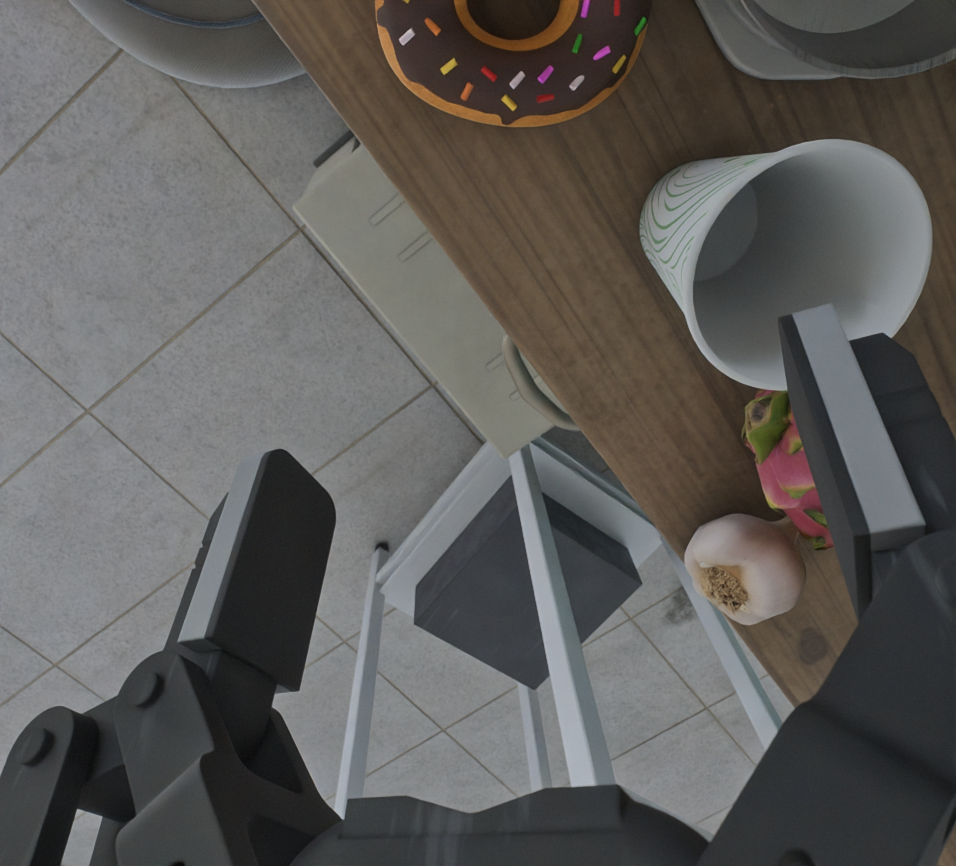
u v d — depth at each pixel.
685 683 1.558
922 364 0.360
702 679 1.552
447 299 0.753
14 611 1.390
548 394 0.806
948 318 0.350
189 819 0.077
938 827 0.053
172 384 1.203
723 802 1.732
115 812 0.107
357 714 0.973
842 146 0.209
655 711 1.588
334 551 1.364
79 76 1.000
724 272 0.328
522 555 1.085
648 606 1.460
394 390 1.226
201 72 0.871
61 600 1.384
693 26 0.290
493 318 0.764
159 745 0.092
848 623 0.432
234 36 0.824
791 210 0.291
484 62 0.260
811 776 0.056
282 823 0.088
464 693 1.537
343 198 0.704
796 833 0.054
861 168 0.226
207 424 1.238
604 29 0.256
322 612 1.425
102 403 1.212
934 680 0.061
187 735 0.091
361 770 0.904
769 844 0.055
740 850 0.055
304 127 1.041
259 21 0.812
